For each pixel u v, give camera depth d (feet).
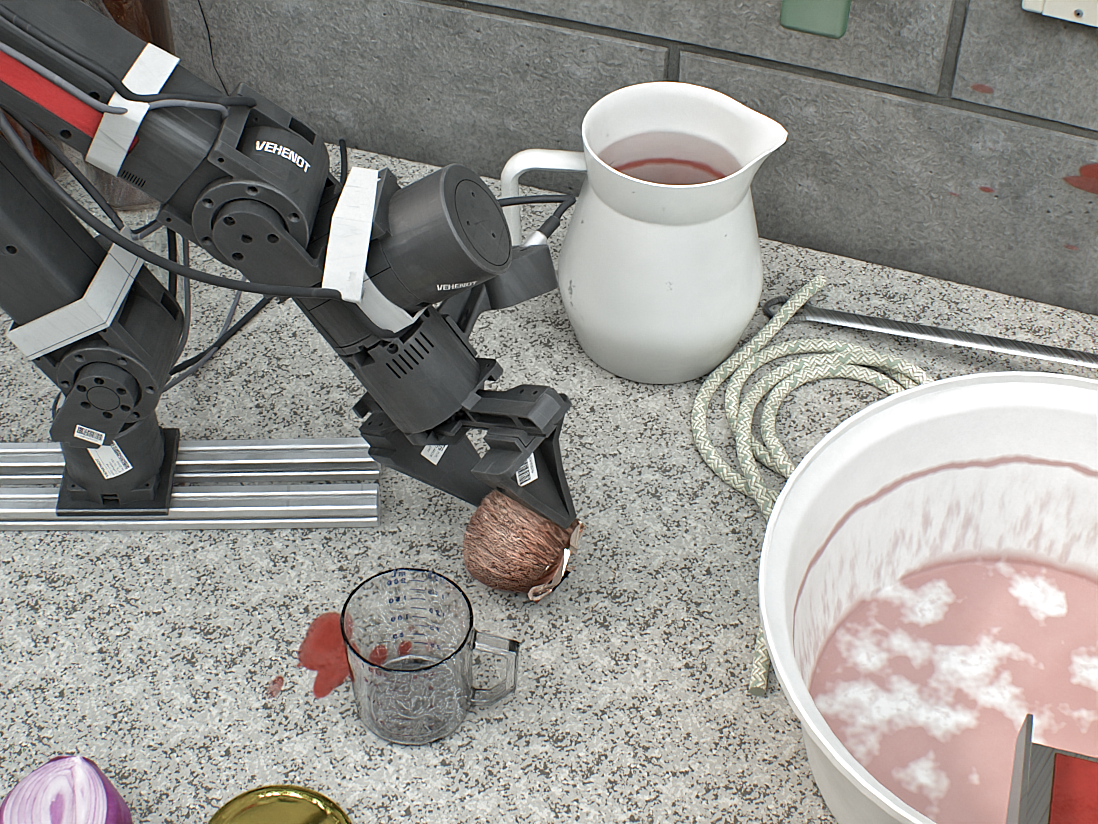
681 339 3.385
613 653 3.017
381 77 3.990
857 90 3.558
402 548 3.201
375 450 3.105
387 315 2.740
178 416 3.460
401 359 2.805
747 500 3.299
